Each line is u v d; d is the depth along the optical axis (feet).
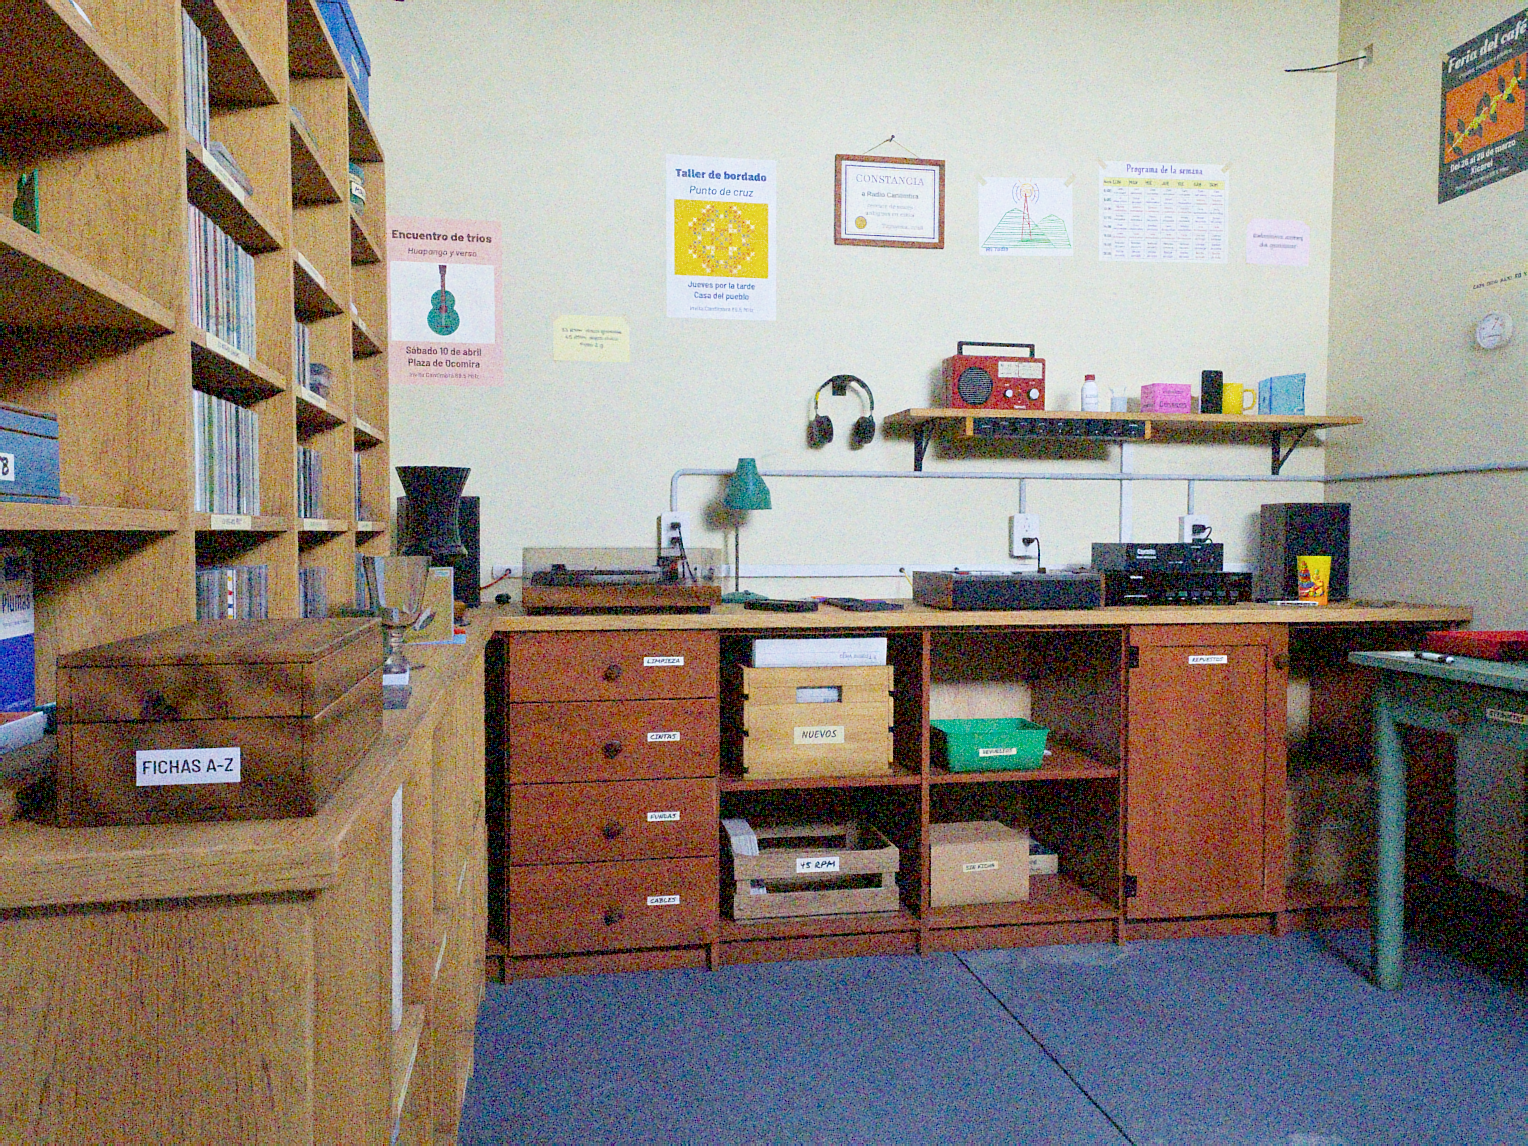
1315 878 10.012
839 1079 7.012
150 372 3.571
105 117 3.461
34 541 3.533
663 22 10.129
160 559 3.596
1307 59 11.220
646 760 8.491
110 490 3.564
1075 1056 7.345
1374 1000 8.293
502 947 8.419
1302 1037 7.670
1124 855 9.247
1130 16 10.888
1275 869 9.432
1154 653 9.205
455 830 5.805
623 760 8.461
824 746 8.906
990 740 9.115
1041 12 10.733
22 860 2.193
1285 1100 6.826
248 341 4.534
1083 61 10.824
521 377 10.026
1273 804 9.408
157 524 3.402
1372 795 8.527
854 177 10.457
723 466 10.367
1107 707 9.432
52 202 3.508
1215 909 9.352
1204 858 9.347
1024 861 9.480
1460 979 8.711
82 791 2.394
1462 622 9.731
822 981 8.518
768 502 9.835
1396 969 8.461
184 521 3.604
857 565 10.566
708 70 10.213
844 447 10.559
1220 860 9.372
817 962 8.889
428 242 9.846
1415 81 10.279
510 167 9.946
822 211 10.440
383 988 3.475
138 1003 2.275
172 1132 2.295
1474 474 9.604
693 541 10.345
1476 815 9.607
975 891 9.391
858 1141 6.312
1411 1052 7.484
